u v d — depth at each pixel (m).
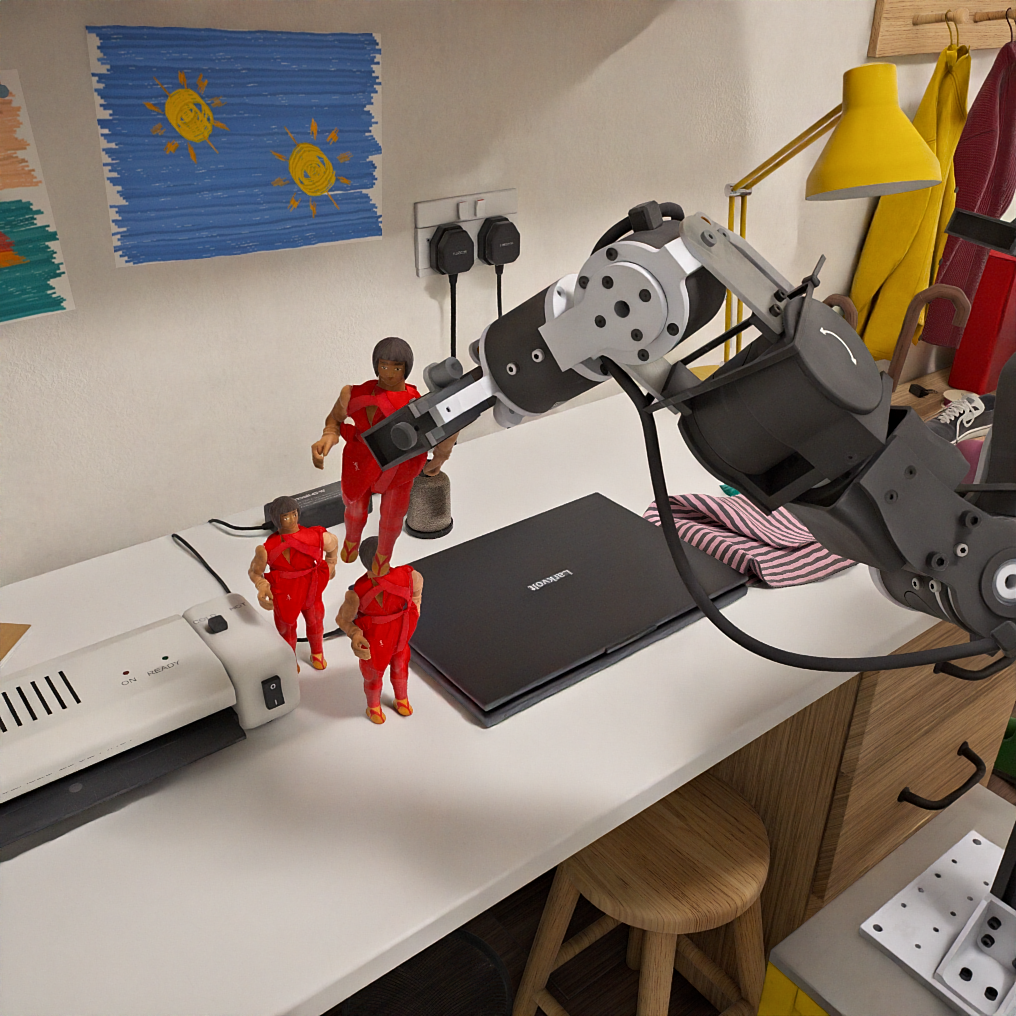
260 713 0.777
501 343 0.508
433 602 0.909
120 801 0.725
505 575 0.951
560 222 1.280
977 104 1.634
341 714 0.810
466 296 1.233
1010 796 1.767
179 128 0.942
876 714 1.021
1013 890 0.899
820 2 1.417
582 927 1.517
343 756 0.768
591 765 0.764
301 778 0.747
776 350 0.450
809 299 0.466
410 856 0.684
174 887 0.659
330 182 1.059
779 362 0.449
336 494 1.076
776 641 0.905
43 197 0.893
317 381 1.149
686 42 1.292
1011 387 0.525
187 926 0.633
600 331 0.461
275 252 1.054
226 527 1.069
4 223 0.882
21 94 0.852
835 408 0.447
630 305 0.447
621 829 1.104
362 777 0.749
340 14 0.997
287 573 0.801
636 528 1.032
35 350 0.943
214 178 0.981
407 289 1.175
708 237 0.446
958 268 1.751
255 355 1.087
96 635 0.899
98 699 0.719
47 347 0.948
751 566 0.980
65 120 0.882
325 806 0.723
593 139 1.260
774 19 1.374
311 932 0.630
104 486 1.039
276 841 0.694
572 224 1.294
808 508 0.486
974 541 0.470
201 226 0.992
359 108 1.047
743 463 0.488
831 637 0.912
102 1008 0.583
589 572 0.957
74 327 0.957
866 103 1.014
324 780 0.746
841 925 0.968
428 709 0.817
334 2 0.988
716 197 1.443
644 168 1.333
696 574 0.957
